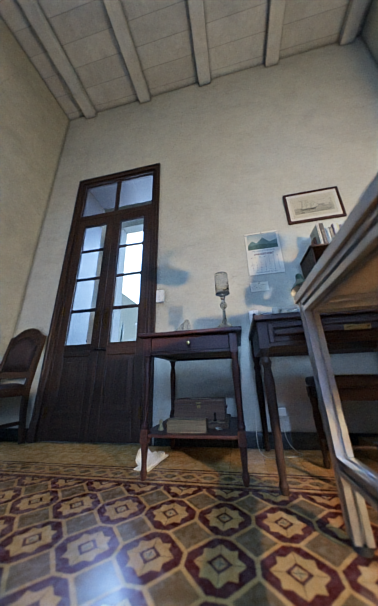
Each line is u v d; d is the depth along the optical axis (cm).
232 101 269.7
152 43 262.2
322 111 232.8
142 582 50.7
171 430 109.2
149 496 88.4
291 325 105.0
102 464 124.4
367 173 196.4
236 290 185.4
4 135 229.9
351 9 236.1
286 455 129.6
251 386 158.1
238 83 279.1
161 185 246.6
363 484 49.8
